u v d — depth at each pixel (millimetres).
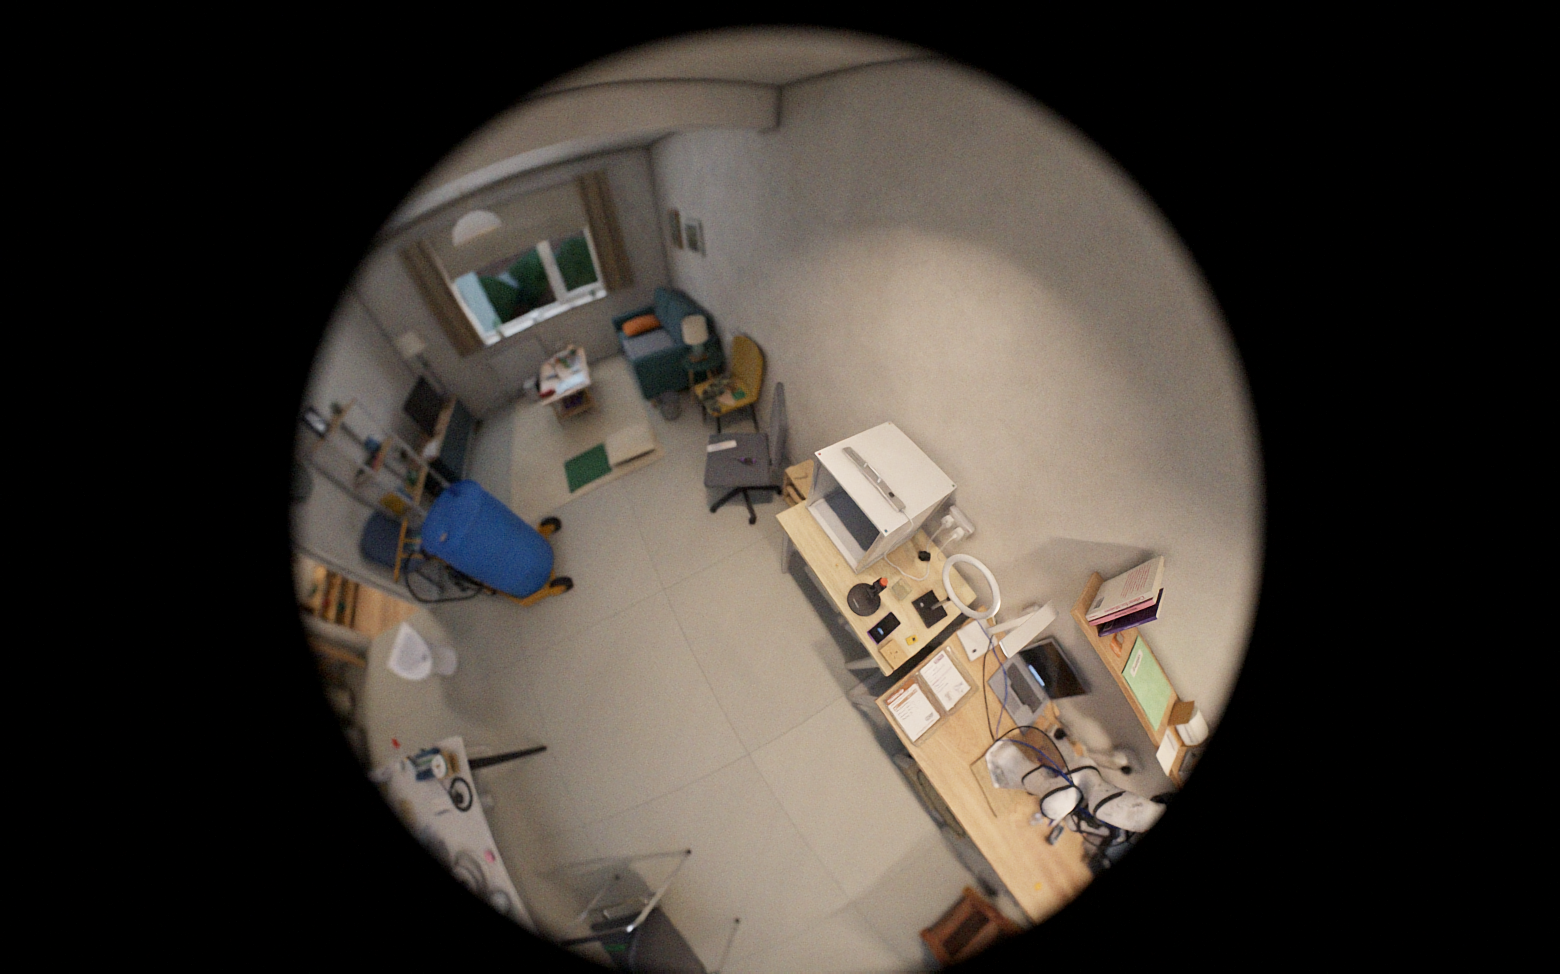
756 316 1932
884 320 1077
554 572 1993
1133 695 486
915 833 1174
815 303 1369
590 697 1564
